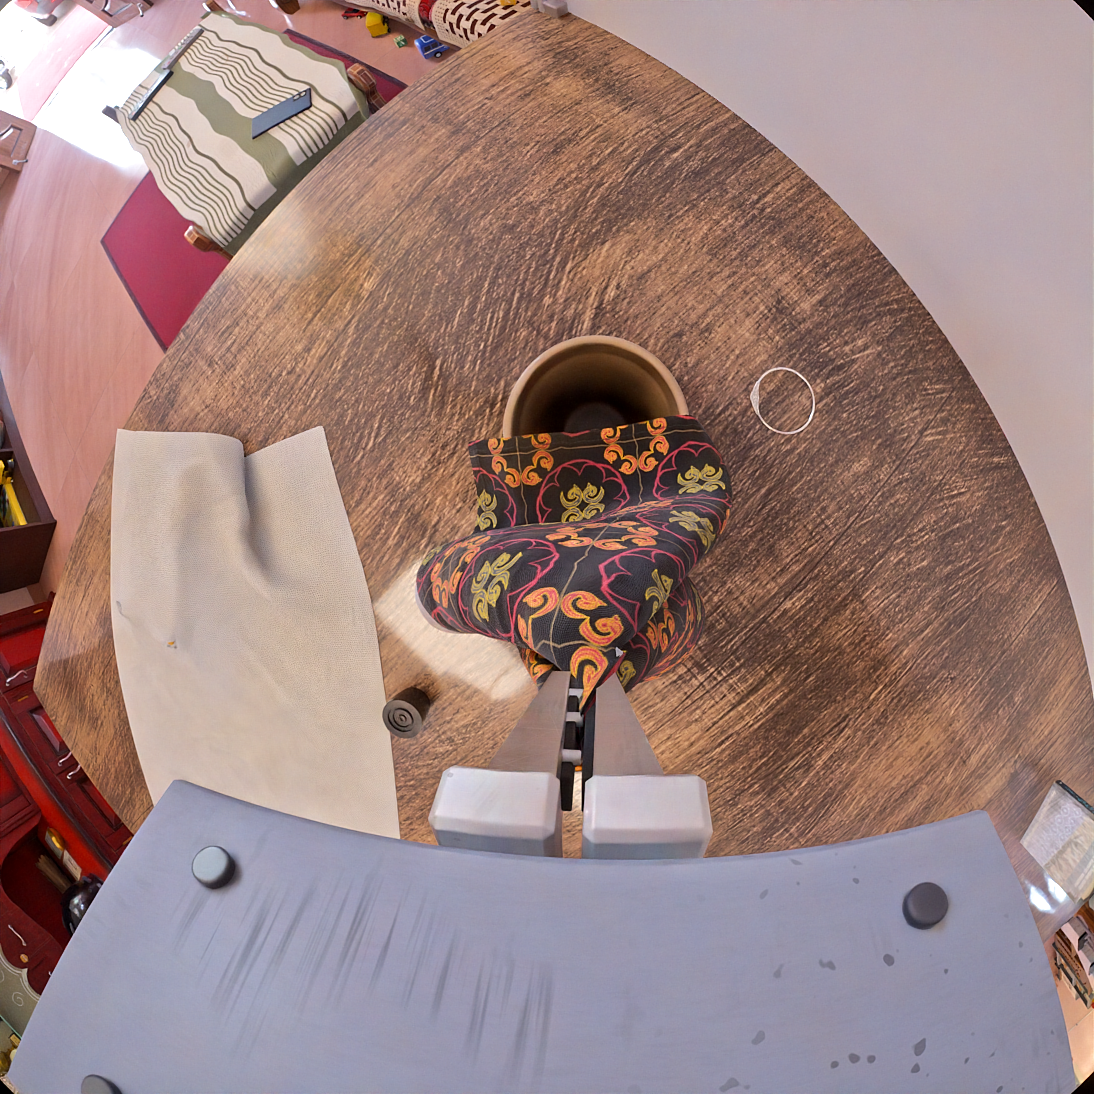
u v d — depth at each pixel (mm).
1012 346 260
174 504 382
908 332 340
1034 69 67
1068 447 257
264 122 689
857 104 210
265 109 690
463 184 363
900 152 218
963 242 234
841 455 366
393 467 408
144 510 390
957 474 353
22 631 1229
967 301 277
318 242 383
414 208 370
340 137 748
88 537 466
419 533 414
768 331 358
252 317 401
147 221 1249
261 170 717
